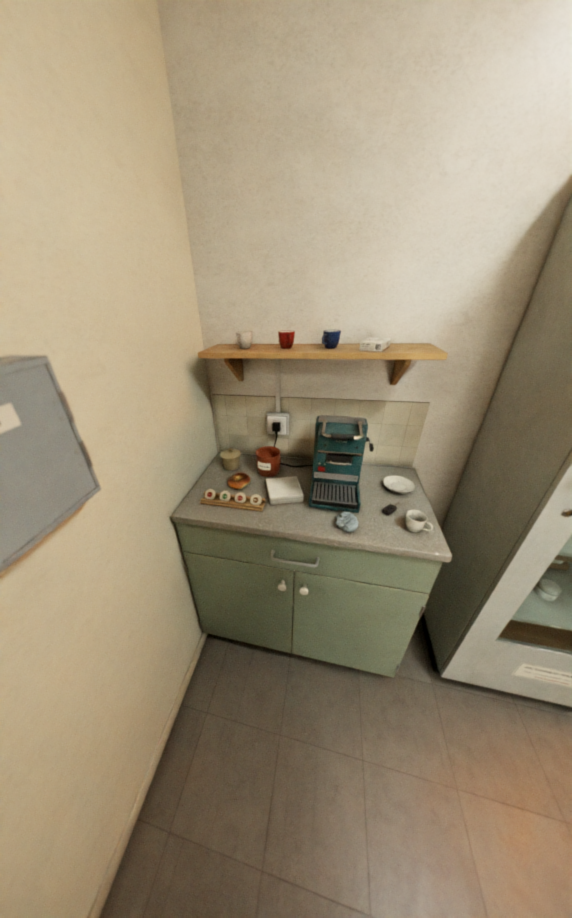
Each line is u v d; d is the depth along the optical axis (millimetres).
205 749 1146
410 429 1178
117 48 655
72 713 693
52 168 535
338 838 947
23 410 444
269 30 746
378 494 1101
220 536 1051
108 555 766
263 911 840
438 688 1291
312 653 1311
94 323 658
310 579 1051
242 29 756
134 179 742
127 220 730
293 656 1427
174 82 835
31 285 516
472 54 692
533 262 850
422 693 1277
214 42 779
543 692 1142
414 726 1182
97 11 598
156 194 832
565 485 715
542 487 767
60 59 532
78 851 752
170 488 1051
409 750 1121
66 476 528
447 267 901
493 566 948
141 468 873
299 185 885
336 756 1114
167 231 899
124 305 745
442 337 998
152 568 980
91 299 644
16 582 535
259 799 1027
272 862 912
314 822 978
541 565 848
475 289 912
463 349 1002
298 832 961
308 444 1323
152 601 997
